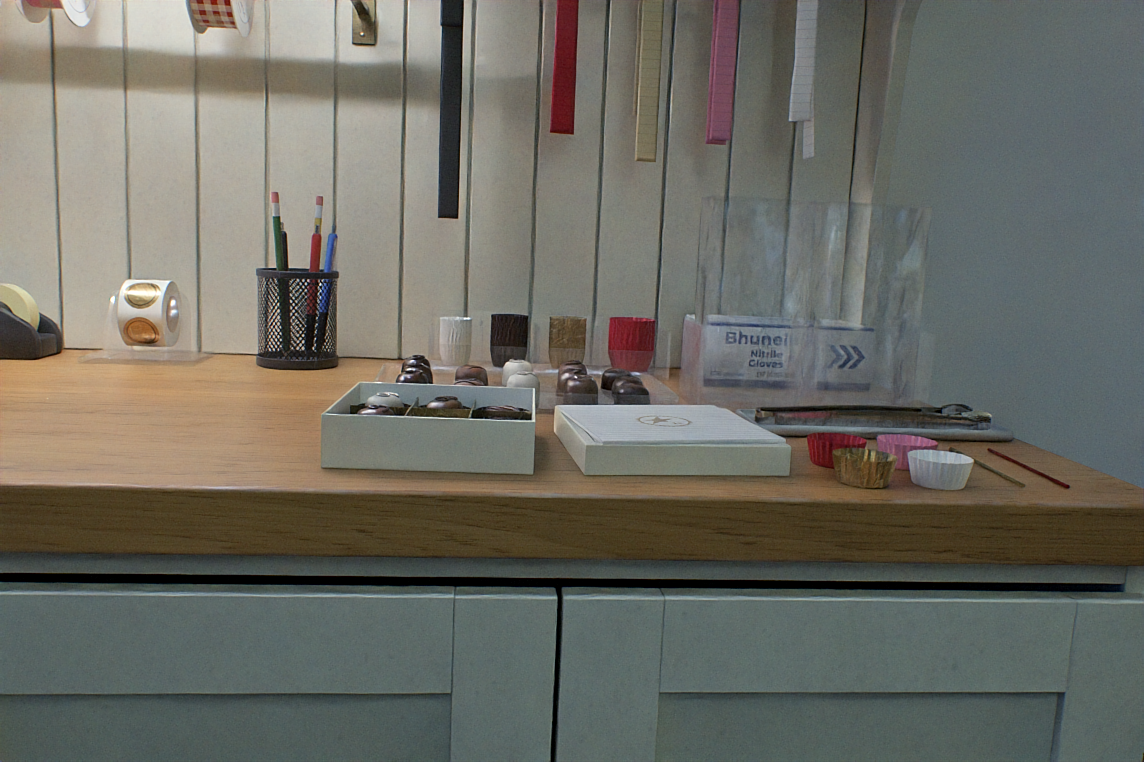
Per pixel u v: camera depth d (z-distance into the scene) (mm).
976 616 603
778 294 1129
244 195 1056
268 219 1069
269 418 743
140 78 1029
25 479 545
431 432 601
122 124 1034
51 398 782
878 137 1048
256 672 565
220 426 707
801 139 1104
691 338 1050
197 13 930
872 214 1065
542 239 1094
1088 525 601
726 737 608
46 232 1043
